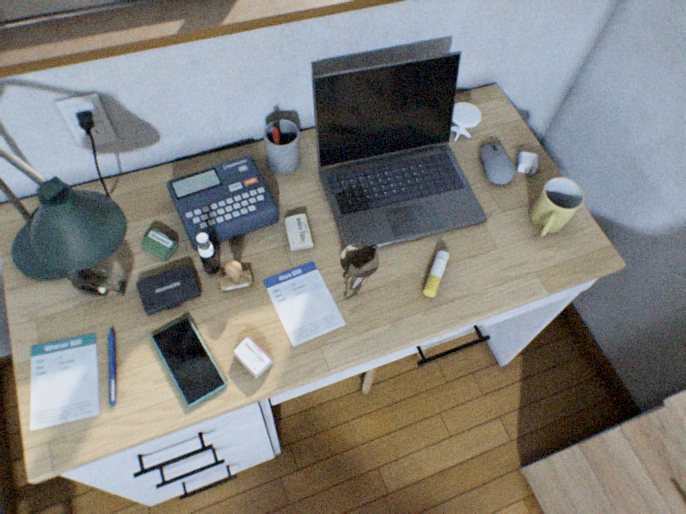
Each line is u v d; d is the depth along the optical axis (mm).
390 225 1088
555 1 1185
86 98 939
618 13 1272
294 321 987
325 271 1042
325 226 1092
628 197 1414
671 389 1475
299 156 1137
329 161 1130
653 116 1266
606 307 1626
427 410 1632
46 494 1447
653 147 1293
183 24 910
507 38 1227
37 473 834
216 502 1468
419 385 1668
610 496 1140
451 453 1576
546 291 1057
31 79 880
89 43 871
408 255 1073
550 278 1072
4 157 692
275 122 1096
